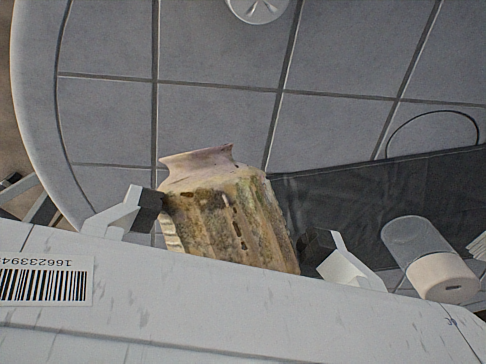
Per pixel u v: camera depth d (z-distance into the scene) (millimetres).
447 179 446
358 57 353
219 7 320
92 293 108
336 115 388
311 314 131
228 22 328
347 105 382
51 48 333
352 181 439
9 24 953
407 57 356
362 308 142
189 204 171
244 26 331
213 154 179
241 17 260
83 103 365
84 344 98
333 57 352
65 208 441
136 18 322
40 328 97
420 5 329
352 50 349
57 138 386
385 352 128
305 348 118
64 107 366
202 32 332
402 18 334
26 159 1189
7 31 962
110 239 129
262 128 392
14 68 343
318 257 187
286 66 355
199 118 381
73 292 106
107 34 328
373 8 328
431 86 375
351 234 492
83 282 110
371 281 169
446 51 354
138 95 363
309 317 129
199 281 126
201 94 366
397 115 392
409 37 345
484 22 341
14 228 118
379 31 340
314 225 478
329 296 141
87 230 137
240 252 171
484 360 141
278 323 123
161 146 398
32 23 320
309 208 460
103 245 124
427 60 359
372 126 398
